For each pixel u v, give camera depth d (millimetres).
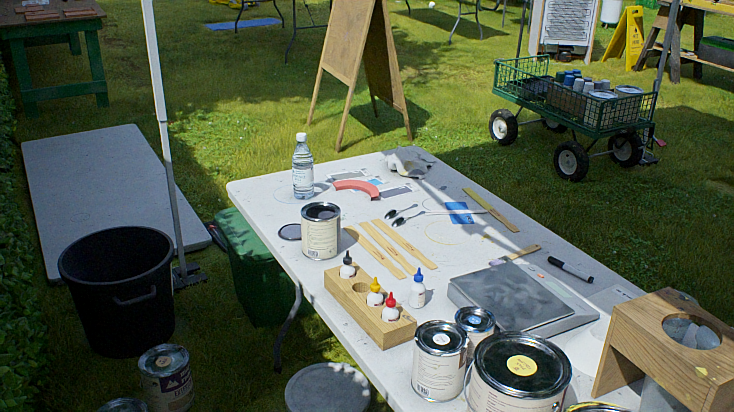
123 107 4909
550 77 4453
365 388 2270
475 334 1299
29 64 5861
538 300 1462
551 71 6003
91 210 3329
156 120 4623
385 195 2046
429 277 1640
